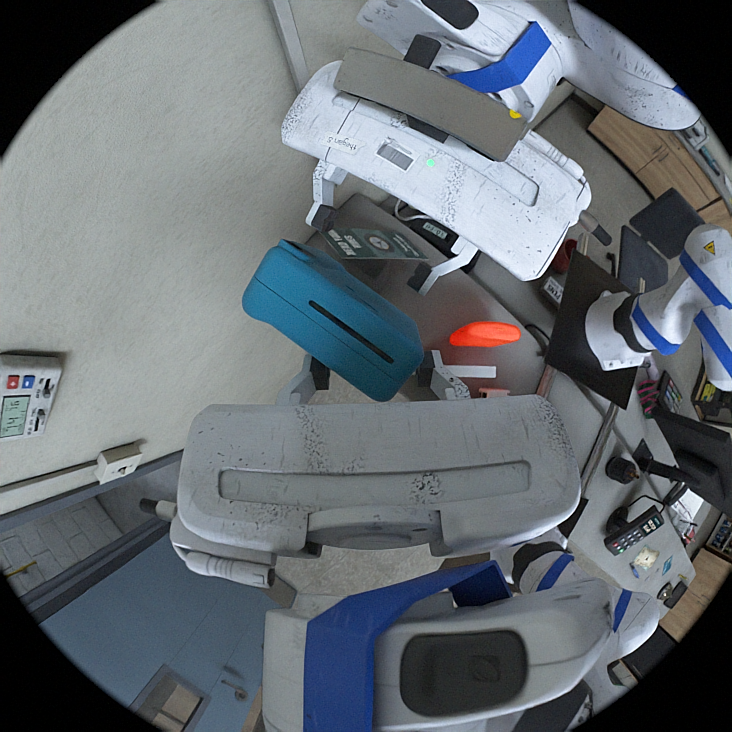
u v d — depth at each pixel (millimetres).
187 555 103
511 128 84
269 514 108
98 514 1652
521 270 152
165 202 251
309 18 161
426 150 141
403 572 1616
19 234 109
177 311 411
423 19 73
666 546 518
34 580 661
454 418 138
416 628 50
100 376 324
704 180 868
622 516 534
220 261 422
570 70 91
